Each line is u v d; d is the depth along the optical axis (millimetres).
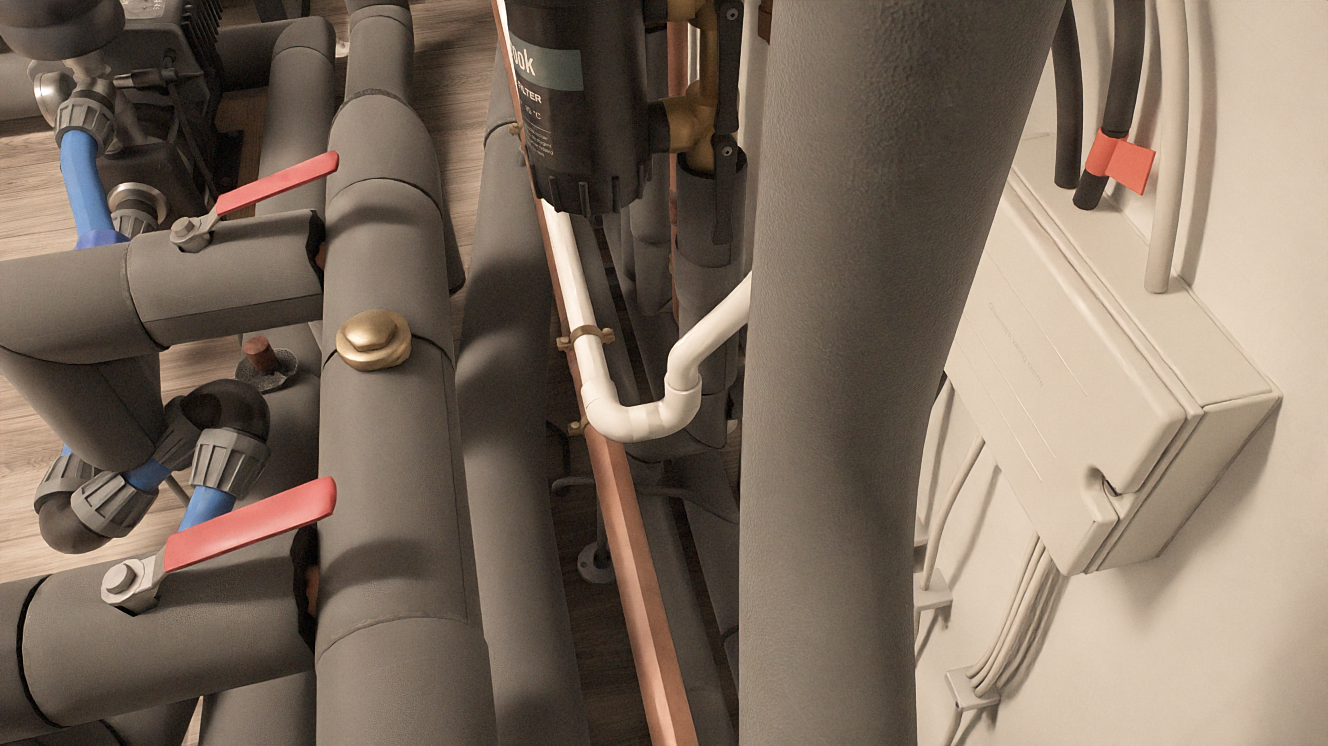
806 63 138
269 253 660
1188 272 332
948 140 139
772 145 157
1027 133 416
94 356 671
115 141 1044
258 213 1096
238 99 1385
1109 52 352
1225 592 344
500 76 1154
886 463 204
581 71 503
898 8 123
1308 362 287
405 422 556
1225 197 308
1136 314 324
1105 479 348
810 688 208
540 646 716
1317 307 280
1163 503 340
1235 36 292
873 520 209
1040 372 361
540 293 966
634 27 505
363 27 1306
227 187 1233
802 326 176
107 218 896
